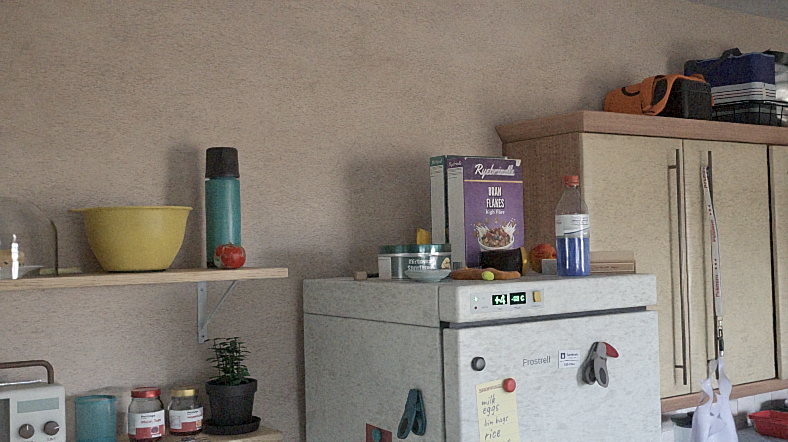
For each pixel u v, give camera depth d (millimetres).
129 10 1962
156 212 1747
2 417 1653
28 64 1840
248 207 2106
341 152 2254
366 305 1884
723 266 2592
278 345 2138
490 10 2546
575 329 1791
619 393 1856
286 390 2146
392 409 1805
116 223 1728
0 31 1812
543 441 1732
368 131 2301
